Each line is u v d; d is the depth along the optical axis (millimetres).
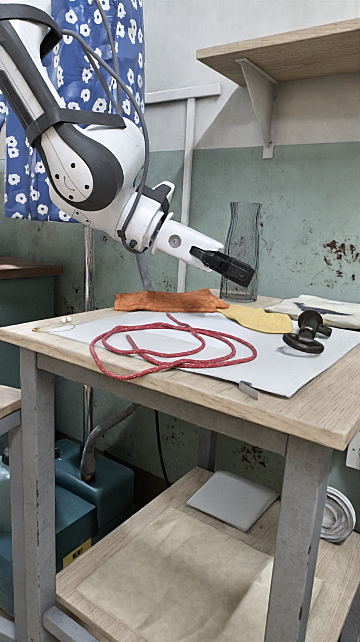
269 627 457
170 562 820
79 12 864
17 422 711
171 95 1126
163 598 742
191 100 1098
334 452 1038
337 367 529
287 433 391
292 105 972
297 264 1020
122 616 703
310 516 411
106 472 1197
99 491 1119
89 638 681
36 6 560
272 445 427
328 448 405
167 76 1140
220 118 1074
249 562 824
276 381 447
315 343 574
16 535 774
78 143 560
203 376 472
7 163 994
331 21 902
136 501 1450
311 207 982
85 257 1131
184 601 738
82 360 530
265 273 1069
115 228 702
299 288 1026
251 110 1026
